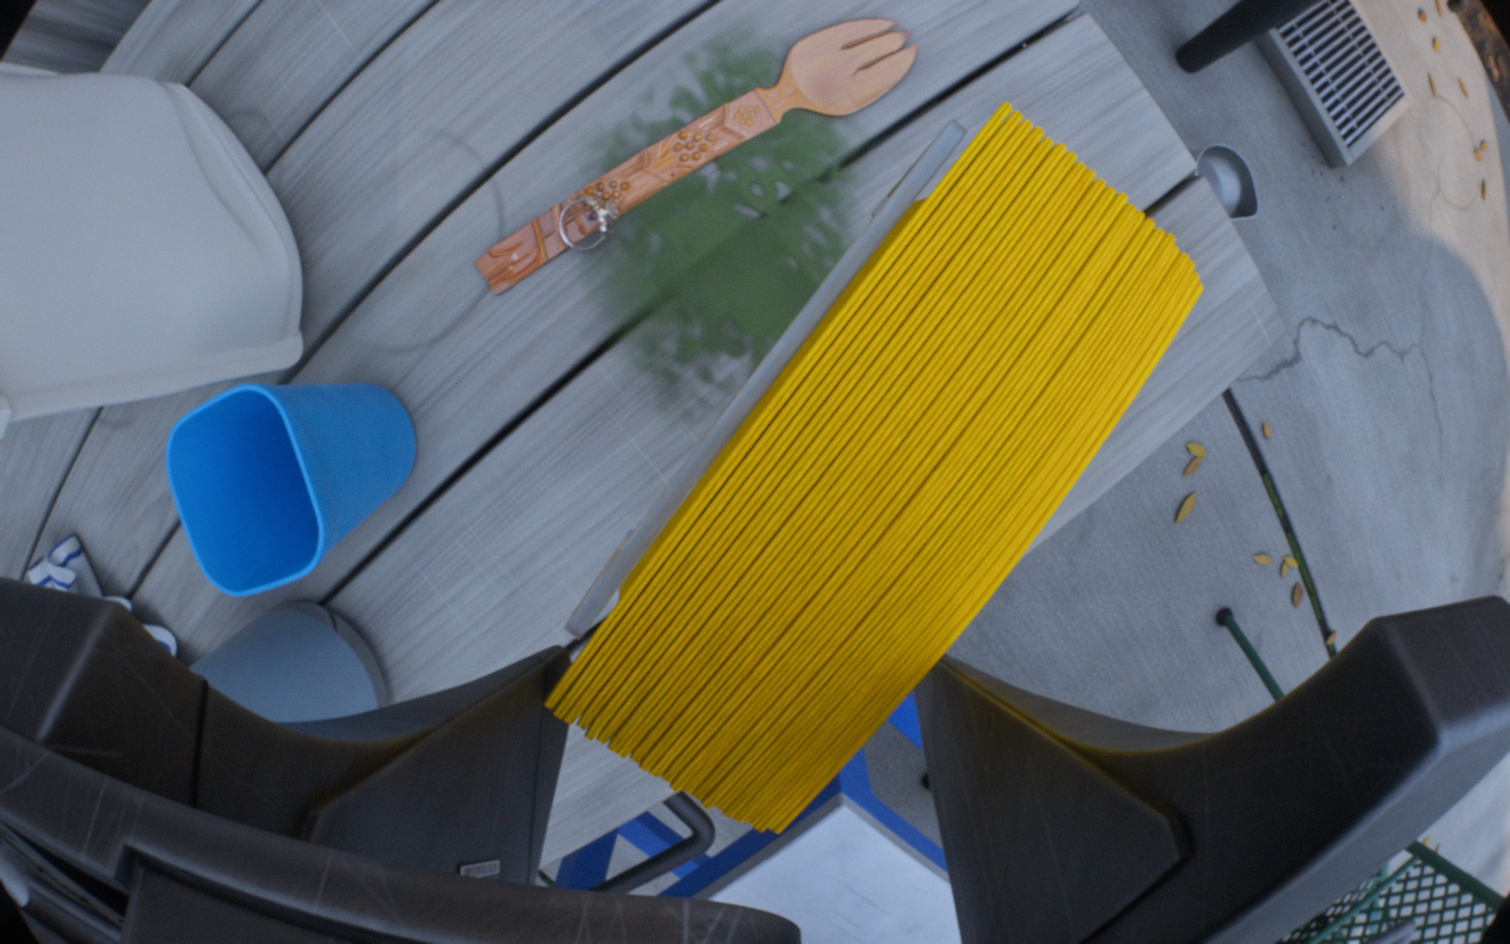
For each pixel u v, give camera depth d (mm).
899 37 264
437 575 316
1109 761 69
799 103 273
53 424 303
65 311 148
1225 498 879
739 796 123
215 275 218
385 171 280
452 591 317
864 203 283
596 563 313
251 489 247
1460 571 904
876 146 280
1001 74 271
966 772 112
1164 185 278
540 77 273
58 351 144
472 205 284
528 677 115
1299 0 497
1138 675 930
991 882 97
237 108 271
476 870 88
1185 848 52
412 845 71
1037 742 85
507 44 269
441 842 79
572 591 316
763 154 278
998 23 266
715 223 284
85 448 305
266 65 267
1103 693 935
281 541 250
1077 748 76
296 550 245
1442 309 814
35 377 133
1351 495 877
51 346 141
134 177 192
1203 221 281
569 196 283
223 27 260
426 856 74
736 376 297
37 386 133
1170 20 751
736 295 290
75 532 316
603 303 292
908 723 716
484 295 291
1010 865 90
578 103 277
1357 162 776
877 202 283
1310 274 814
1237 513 883
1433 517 883
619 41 270
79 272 156
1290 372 843
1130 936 59
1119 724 83
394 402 288
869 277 115
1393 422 853
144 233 188
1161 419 299
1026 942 81
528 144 280
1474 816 1041
